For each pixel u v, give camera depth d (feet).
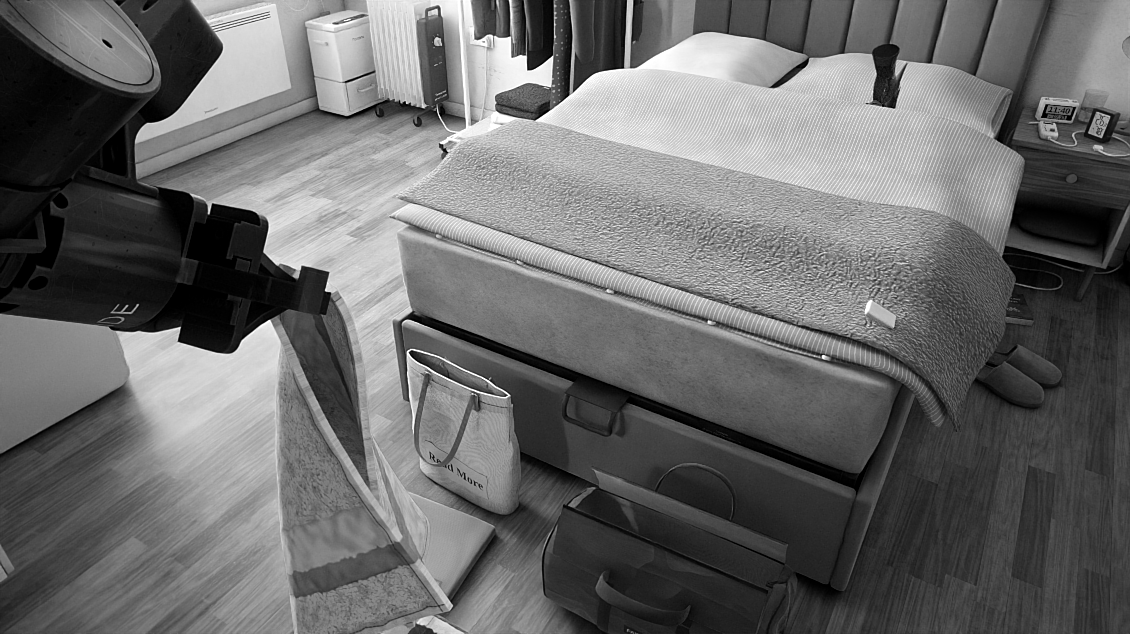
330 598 1.536
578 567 5.310
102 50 0.733
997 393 7.817
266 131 13.639
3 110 0.673
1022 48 9.093
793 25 10.282
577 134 7.685
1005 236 6.291
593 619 5.457
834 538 5.560
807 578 6.012
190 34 0.977
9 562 5.621
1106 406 7.698
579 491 6.740
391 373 8.072
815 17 10.096
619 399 6.091
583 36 10.165
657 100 7.968
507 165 7.022
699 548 5.789
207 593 5.875
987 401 7.752
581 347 6.053
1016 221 9.700
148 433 7.312
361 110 14.535
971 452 7.158
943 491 6.760
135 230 0.949
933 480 6.867
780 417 5.372
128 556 6.151
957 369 5.156
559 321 6.049
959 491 6.761
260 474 6.886
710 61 9.170
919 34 9.573
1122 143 8.568
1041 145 8.546
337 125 13.894
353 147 13.061
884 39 9.804
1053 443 7.261
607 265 5.834
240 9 12.466
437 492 6.722
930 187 6.598
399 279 9.600
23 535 6.317
